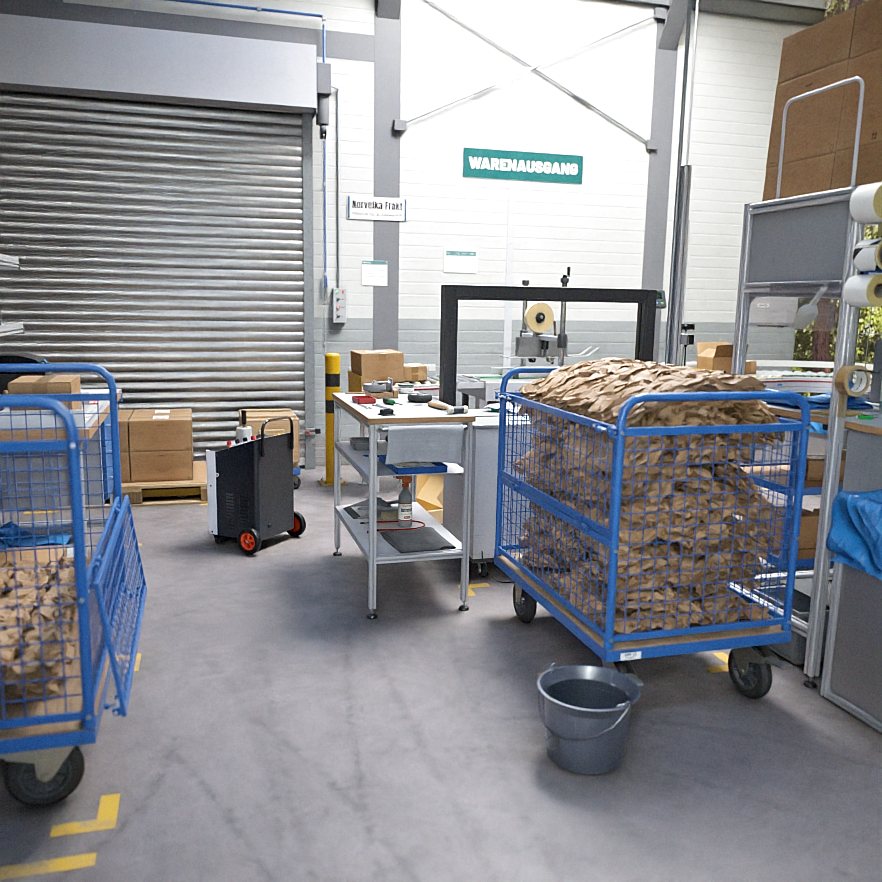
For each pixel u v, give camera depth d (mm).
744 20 7416
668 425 2779
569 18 6982
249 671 3140
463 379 6043
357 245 6820
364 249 6841
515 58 6913
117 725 2728
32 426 3066
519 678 3121
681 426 2668
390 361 5813
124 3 6067
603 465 2874
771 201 3200
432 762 2541
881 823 2278
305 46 6152
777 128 3335
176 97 6005
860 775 2511
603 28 7077
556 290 4333
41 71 5716
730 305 7867
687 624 2873
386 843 2158
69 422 2031
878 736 2742
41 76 5721
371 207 6789
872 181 2860
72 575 2883
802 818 2294
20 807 2283
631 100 7254
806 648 3089
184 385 6539
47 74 5729
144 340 6406
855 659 2869
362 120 6664
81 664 2141
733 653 3024
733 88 7499
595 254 7405
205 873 2034
